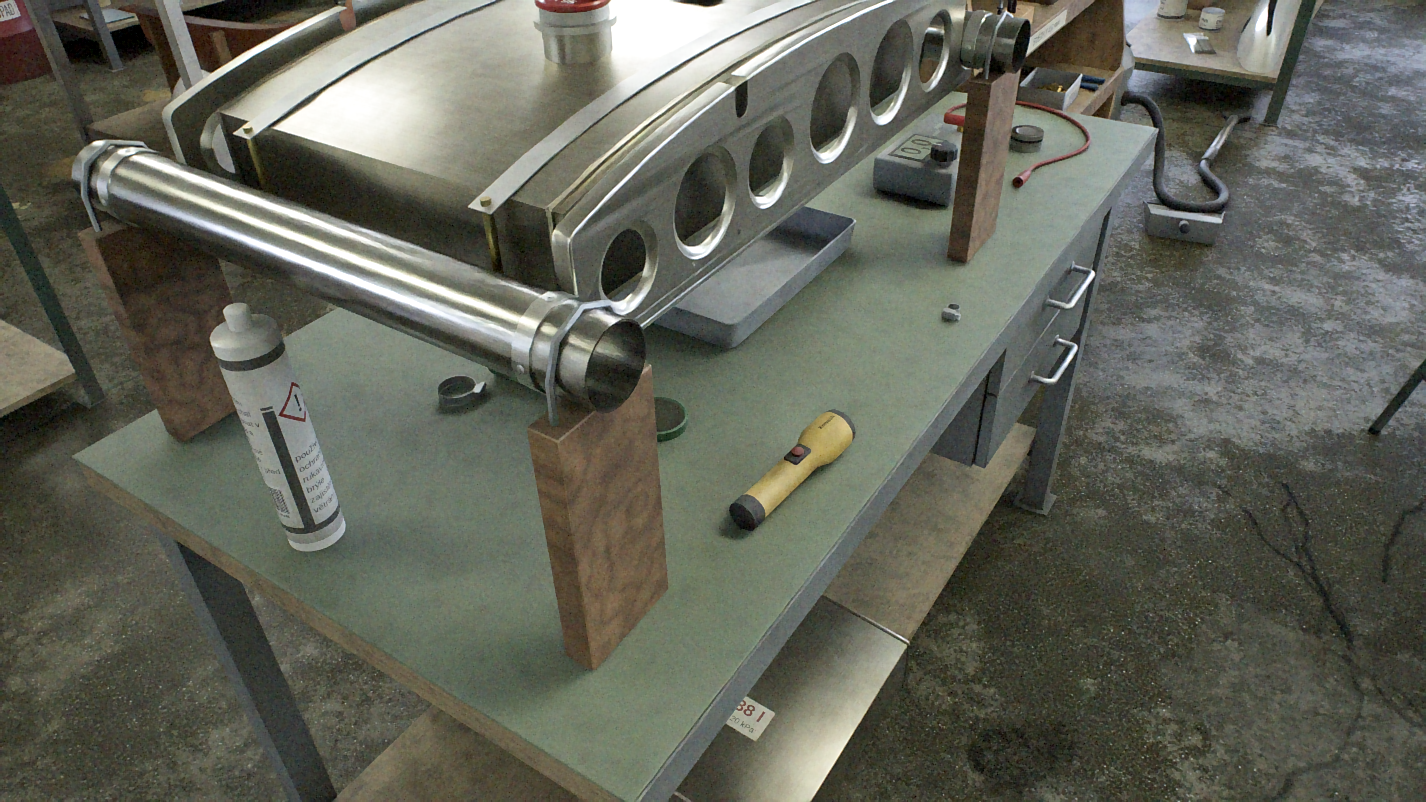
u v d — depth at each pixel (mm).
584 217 657
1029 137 1519
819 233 1314
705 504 909
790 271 1246
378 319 708
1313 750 1586
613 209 678
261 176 842
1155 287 2751
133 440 1003
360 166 783
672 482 934
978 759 1586
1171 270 2825
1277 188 3238
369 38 927
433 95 824
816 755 1273
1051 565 1921
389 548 872
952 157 1355
